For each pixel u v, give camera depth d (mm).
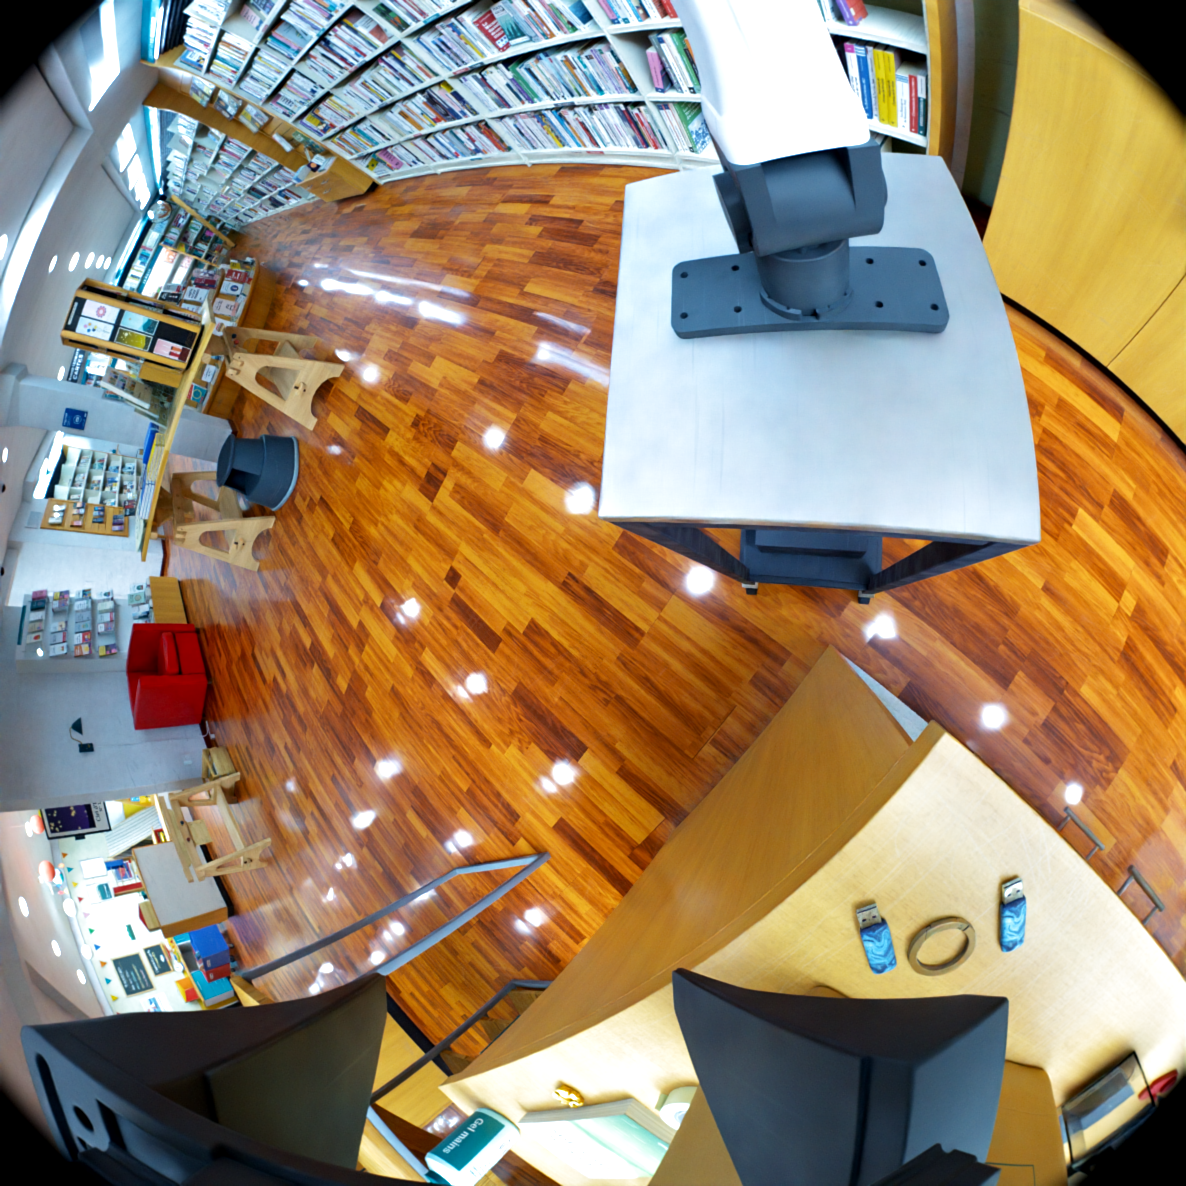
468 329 1619
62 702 2101
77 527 3361
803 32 57
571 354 1371
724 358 277
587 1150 218
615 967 369
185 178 2763
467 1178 192
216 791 2581
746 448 270
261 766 2469
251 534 2312
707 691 1127
